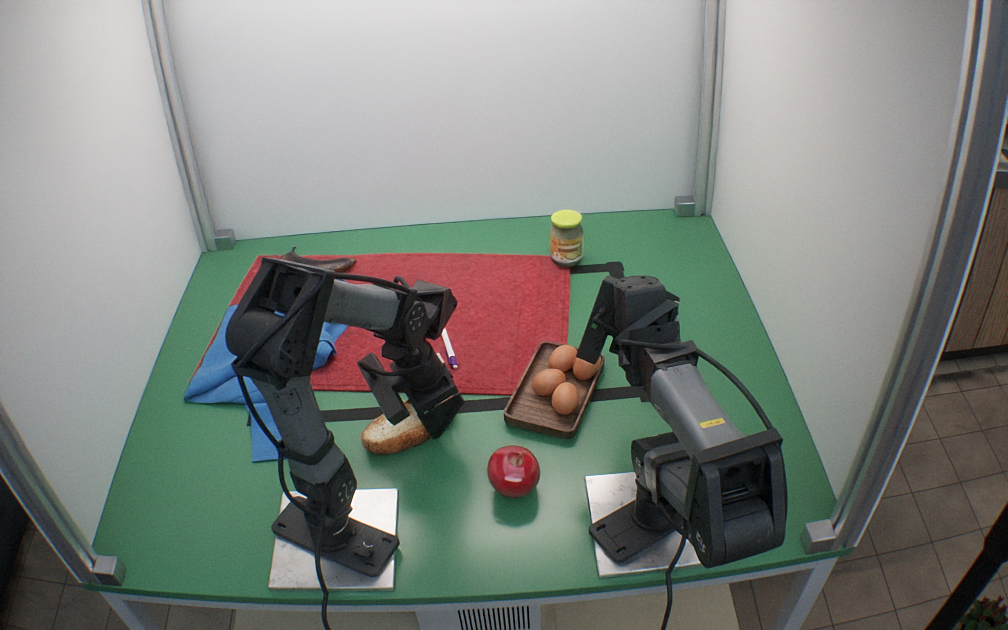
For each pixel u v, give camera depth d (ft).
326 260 5.315
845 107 3.210
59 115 3.483
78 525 3.418
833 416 3.641
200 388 4.398
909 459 7.192
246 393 2.923
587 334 3.611
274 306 2.890
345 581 3.369
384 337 3.611
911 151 2.654
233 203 5.625
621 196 5.766
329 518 3.294
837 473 3.586
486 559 3.496
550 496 3.779
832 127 3.389
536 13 4.874
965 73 1.984
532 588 3.354
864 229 3.172
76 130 3.691
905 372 2.627
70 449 3.468
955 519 6.481
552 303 4.976
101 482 3.763
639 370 3.248
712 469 2.438
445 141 5.428
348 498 3.370
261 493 3.847
